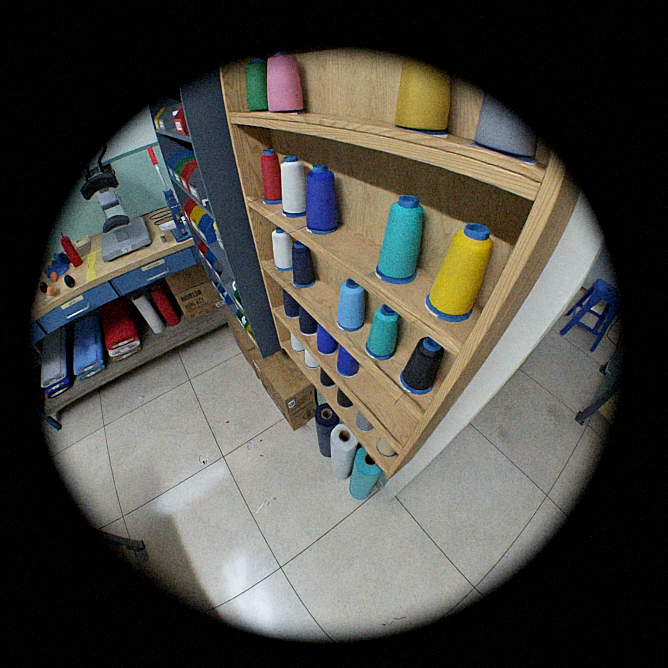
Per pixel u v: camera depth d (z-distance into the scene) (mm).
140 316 1826
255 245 707
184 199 1085
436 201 316
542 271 254
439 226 331
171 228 1385
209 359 1764
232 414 1493
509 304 238
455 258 270
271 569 1005
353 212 456
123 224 1195
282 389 1192
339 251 430
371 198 404
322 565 1015
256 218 652
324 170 405
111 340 1463
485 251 252
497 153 169
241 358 1761
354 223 468
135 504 1162
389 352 496
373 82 290
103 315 1627
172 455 1336
